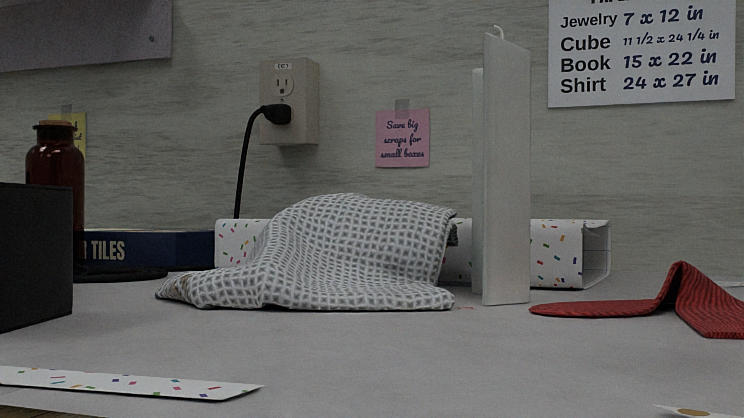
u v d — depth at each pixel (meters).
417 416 0.266
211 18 1.149
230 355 0.378
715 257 0.898
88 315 0.521
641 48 0.924
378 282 0.622
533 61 0.974
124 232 0.928
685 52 0.906
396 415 0.267
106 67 1.220
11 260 0.447
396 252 0.635
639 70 0.925
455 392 0.302
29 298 0.467
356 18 1.063
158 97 1.184
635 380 0.325
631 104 0.931
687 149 0.908
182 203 1.168
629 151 0.932
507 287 0.587
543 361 0.365
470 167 1.004
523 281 0.594
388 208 0.658
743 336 0.430
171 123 1.175
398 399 0.290
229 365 0.353
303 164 1.093
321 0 1.082
